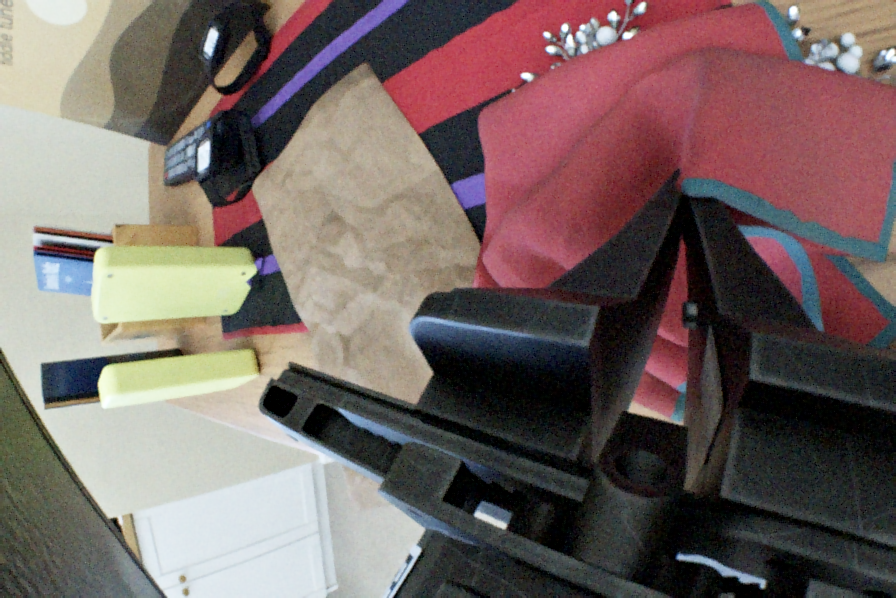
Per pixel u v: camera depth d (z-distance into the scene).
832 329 0.069
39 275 0.437
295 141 0.263
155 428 1.045
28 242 0.868
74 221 0.940
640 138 0.095
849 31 0.050
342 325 0.252
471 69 0.170
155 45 0.349
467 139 0.178
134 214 1.028
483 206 0.177
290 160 0.267
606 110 0.105
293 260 0.273
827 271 0.071
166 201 0.571
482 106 0.169
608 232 0.104
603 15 0.115
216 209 0.417
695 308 0.064
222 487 1.148
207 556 1.223
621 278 0.060
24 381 0.850
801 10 0.060
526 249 0.133
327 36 0.251
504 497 0.071
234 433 1.185
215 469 1.140
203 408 0.500
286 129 0.301
